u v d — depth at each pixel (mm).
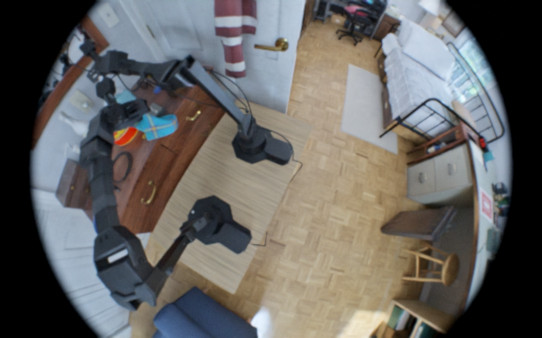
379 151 1400
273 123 700
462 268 615
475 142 632
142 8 369
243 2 323
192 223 377
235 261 507
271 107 903
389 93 1338
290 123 701
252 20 384
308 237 1141
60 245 320
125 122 288
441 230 609
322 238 1137
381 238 1121
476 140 652
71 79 262
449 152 822
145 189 479
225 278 484
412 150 1305
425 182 1038
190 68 279
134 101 278
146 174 467
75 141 375
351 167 1338
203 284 999
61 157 320
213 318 675
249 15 368
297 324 895
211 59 655
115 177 412
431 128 985
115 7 271
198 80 308
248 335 678
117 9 286
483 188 499
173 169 616
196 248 518
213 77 798
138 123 403
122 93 456
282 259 1085
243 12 353
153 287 133
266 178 613
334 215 1197
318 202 1234
